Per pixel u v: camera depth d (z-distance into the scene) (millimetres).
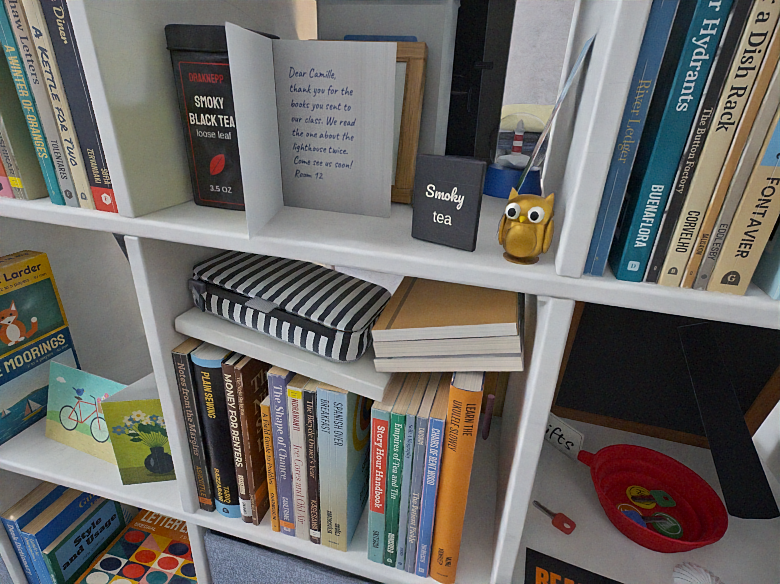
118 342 810
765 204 252
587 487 574
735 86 236
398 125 439
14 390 608
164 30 373
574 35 467
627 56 236
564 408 681
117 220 374
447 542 430
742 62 231
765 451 631
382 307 430
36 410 641
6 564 697
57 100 353
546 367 320
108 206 382
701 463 623
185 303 444
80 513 726
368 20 434
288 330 402
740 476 539
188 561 732
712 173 253
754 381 569
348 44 357
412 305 423
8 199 405
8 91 379
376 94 366
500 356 362
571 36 507
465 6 500
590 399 659
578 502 553
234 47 290
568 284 290
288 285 424
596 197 266
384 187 395
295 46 369
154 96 372
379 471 418
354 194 406
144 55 357
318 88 377
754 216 256
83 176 376
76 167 374
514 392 501
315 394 404
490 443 636
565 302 297
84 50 321
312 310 396
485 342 365
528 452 353
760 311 266
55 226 670
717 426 544
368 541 463
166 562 730
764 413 587
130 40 344
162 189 394
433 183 324
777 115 236
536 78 2776
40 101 358
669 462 561
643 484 573
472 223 316
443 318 383
